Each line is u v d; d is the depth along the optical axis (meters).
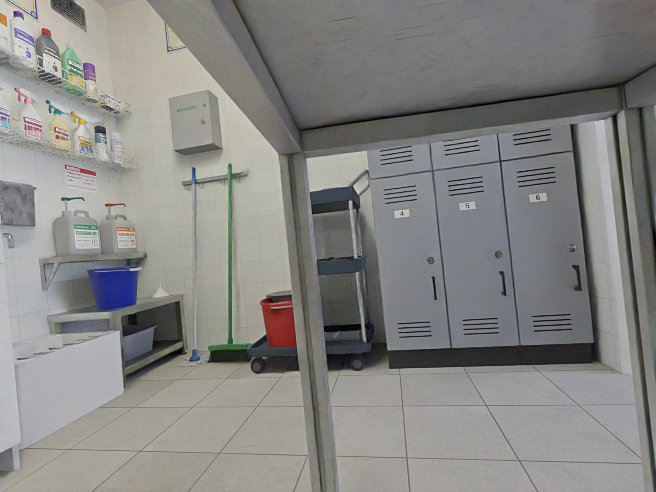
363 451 0.974
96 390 1.481
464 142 1.484
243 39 0.253
